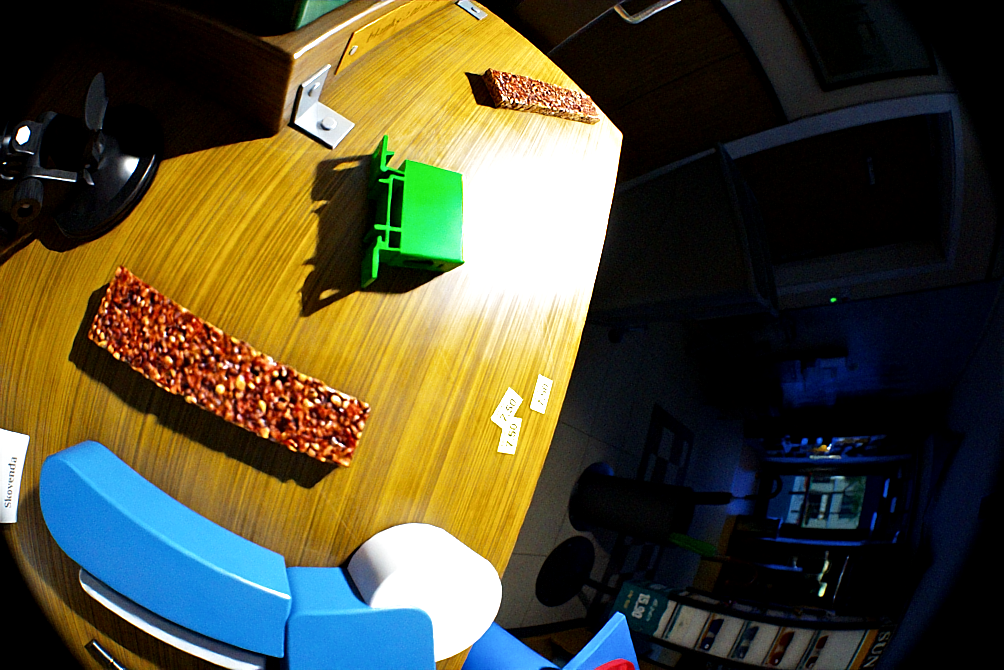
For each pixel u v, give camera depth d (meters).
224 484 0.103
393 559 0.117
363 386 0.146
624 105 1.083
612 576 1.658
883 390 1.728
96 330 0.066
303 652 0.076
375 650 0.093
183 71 0.079
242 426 0.104
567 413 1.505
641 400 1.885
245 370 0.107
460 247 0.160
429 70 0.179
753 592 1.938
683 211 0.920
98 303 0.073
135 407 0.082
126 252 0.082
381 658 0.093
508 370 0.193
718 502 1.028
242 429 0.112
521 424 0.195
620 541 1.708
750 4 0.463
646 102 1.027
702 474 2.482
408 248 0.144
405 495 0.151
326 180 0.141
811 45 0.440
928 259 0.660
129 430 0.079
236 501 0.105
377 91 0.158
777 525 2.846
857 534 2.298
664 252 0.982
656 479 1.966
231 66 0.082
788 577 2.318
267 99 0.101
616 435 1.717
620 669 0.217
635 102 1.048
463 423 0.174
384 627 0.098
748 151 0.989
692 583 2.495
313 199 0.137
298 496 0.122
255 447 0.114
